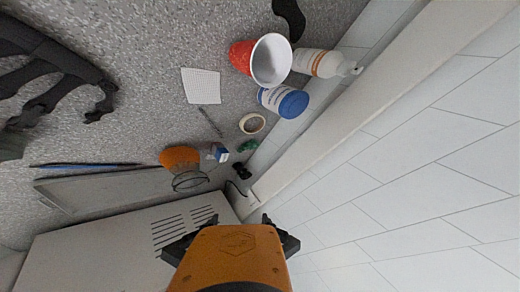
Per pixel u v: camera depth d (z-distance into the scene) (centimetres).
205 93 25.7
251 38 22.5
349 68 23.0
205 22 18.2
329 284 36.7
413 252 25.2
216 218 20.7
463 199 21.1
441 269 22.9
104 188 31.8
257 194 50.1
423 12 20.4
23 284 25.6
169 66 20.0
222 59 22.8
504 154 18.6
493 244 19.5
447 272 22.5
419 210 24.4
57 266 28.8
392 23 25.7
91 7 13.3
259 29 22.1
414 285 25.3
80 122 20.0
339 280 34.8
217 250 11.7
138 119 23.7
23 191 23.6
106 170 28.5
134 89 20.1
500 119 18.7
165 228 43.4
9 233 28.8
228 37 20.8
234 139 42.6
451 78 21.3
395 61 22.7
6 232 28.3
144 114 23.5
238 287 5.5
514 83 17.9
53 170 23.3
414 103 24.2
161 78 20.7
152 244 38.6
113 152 26.2
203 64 22.0
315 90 37.0
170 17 16.4
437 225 23.0
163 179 40.2
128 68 18.0
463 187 21.0
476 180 20.2
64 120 18.9
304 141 35.4
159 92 22.0
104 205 36.3
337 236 34.7
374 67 24.7
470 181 20.6
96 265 31.2
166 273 34.8
